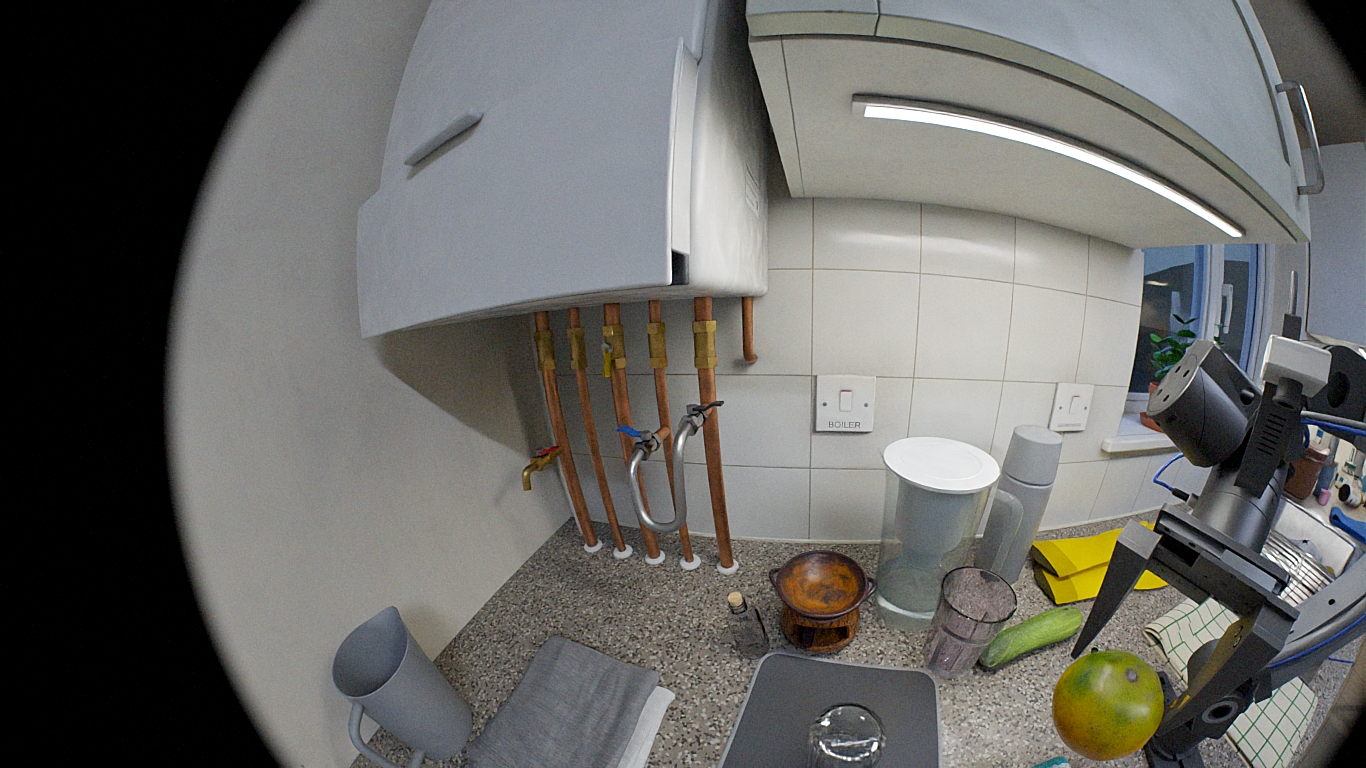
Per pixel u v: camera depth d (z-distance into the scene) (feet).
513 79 0.398
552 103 0.370
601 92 0.371
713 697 0.912
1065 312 1.396
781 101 0.583
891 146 0.791
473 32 0.317
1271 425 0.245
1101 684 0.353
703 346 1.243
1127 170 0.533
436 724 0.355
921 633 1.191
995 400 1.547
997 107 0.505
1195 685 0.232
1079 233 1.271
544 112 0.375
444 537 0.917
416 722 0.293
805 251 1.393
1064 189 0.839
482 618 0.969
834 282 1.427
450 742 0.366
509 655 0.853
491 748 0.435
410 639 0.440
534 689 0.710
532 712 0.622
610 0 0.349
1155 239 0.992
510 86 0.403
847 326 1.481
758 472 1.711
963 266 1.374
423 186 0.398
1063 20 0.264
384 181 0.437
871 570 1.593
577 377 1.321
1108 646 0.887
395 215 0.412
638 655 1.038
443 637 0.753
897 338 1.486
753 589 1.466
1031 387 1.518
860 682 0.980
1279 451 0.230
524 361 1.509
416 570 0.729
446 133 0.340
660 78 0.368
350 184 0.355
